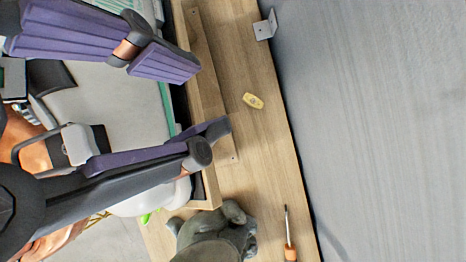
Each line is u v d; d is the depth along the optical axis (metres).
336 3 0.141
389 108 0.119
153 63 0.076
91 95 0.101
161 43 0.074
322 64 0.189
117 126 0.105
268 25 0.317
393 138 0.122
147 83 0.127
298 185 0.340
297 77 0.266
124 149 0.105
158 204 0.130
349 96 0.159
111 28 0.052
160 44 0.074
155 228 0.354
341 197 0.224
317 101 0.223
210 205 0.140
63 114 0.098
